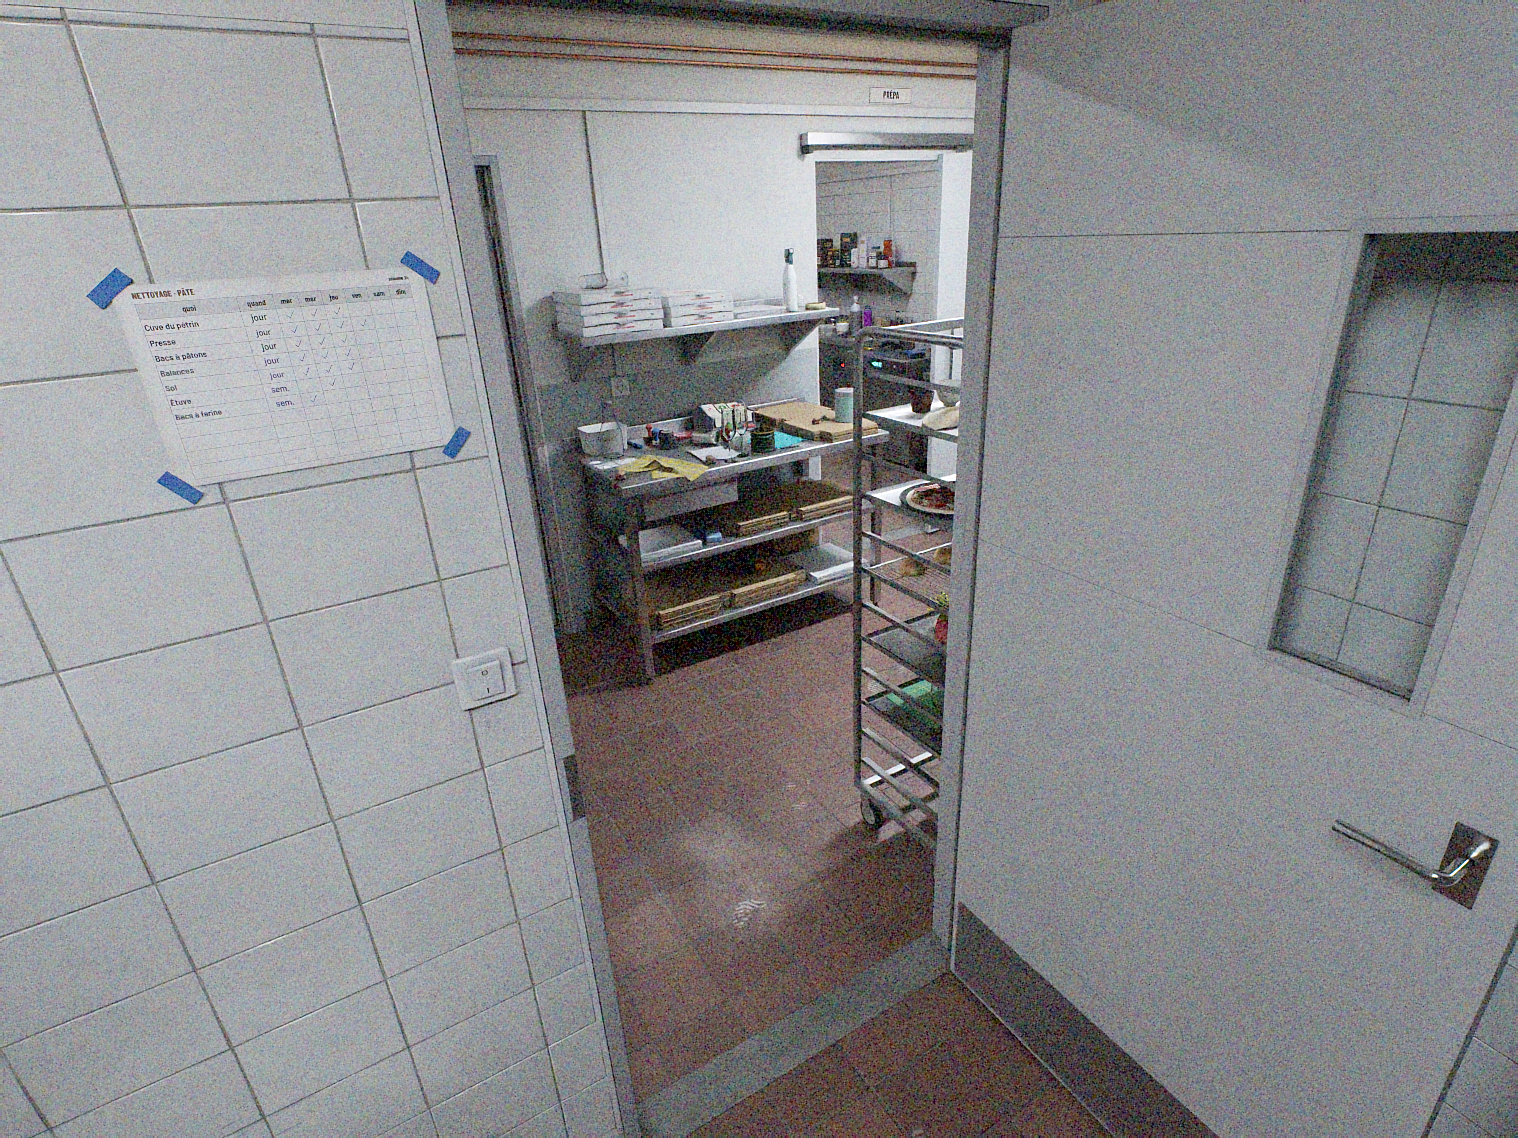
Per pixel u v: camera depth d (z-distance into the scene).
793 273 3.552
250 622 0.957
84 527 0.847
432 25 0.860
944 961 2.082
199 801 0.992
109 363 0.813
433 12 0.857
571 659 3.662
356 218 0.882
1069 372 1.295
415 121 0.880
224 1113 1.145
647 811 2.678
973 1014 1.941
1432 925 1.027
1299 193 0.954
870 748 2.936
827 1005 1.982
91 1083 1.035
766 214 3.712
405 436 0.976
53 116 0.736
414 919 1.202
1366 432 1.130
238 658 0.963
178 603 0.912
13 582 0.831
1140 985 1.492
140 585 0.887
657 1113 1.760
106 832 0.950
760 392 4.003
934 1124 1.711
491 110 3.008
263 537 0.934
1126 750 1.384
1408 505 1.108
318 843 1.088
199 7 0.762
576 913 1.360
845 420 3.613
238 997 1.100
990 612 1.593
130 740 0.931
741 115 3.502
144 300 0.809
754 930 2.204
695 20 1.042
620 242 3.410
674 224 3.505
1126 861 1.446
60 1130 1.034
